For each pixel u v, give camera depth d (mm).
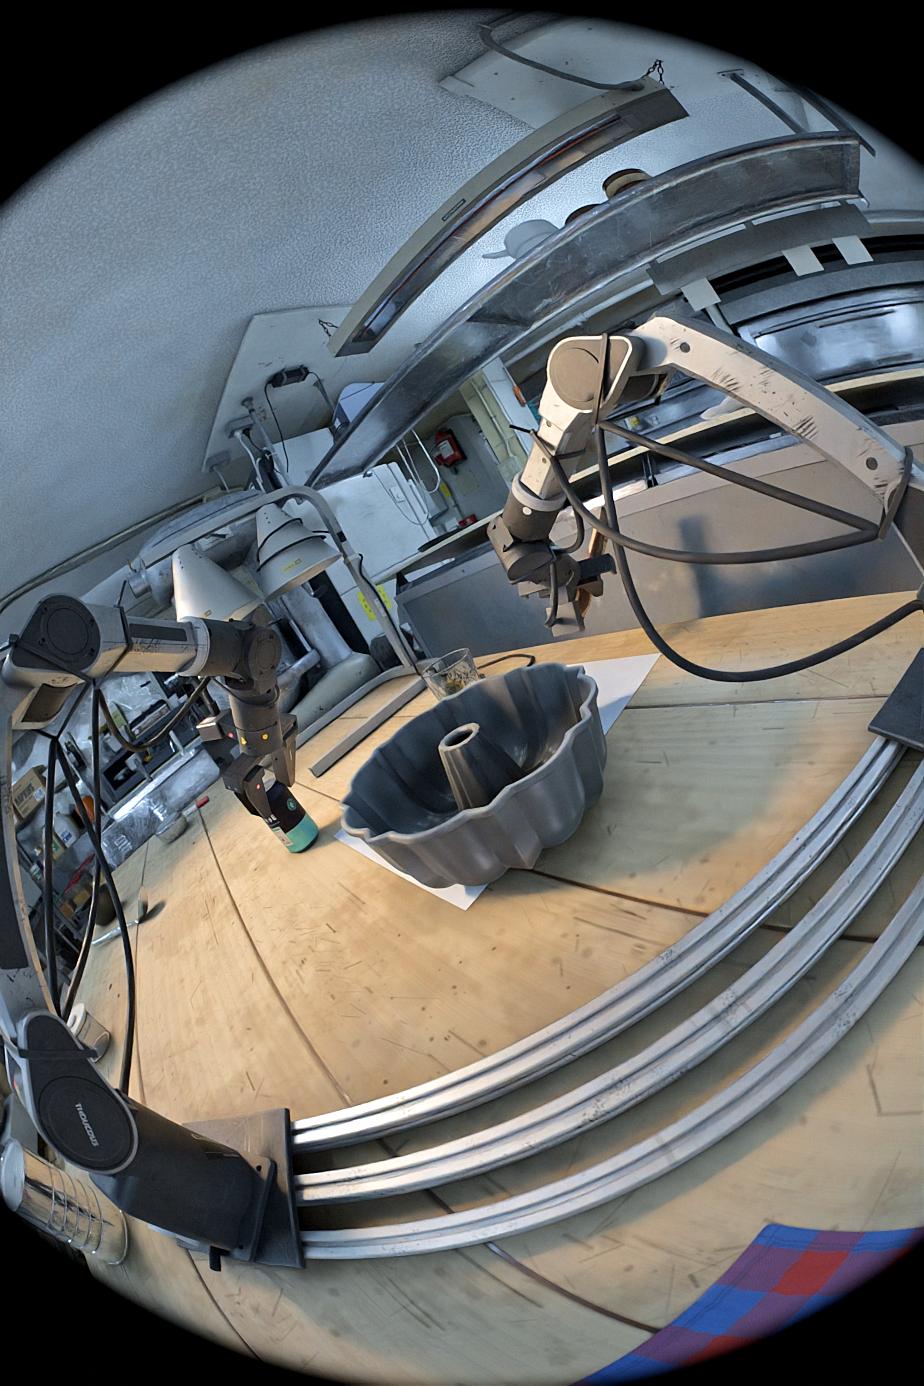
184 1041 287
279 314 865
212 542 1036
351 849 510
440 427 3105
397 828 443
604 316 1926
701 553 230
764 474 529
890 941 123
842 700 303
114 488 1169
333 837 560
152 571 941
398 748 487
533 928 288
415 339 1509
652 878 275
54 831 2295
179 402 1001
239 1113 198
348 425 1073
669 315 191
